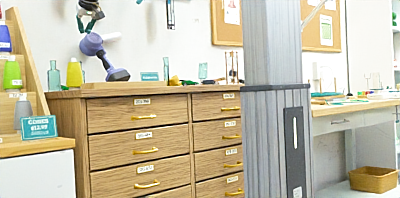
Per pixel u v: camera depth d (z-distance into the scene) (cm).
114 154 129.8
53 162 111.3
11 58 125.3
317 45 286.9
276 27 113.3
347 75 319.2
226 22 223.3
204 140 156.8
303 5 275.7
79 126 123.3
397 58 320.3
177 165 147.4
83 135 122.8
